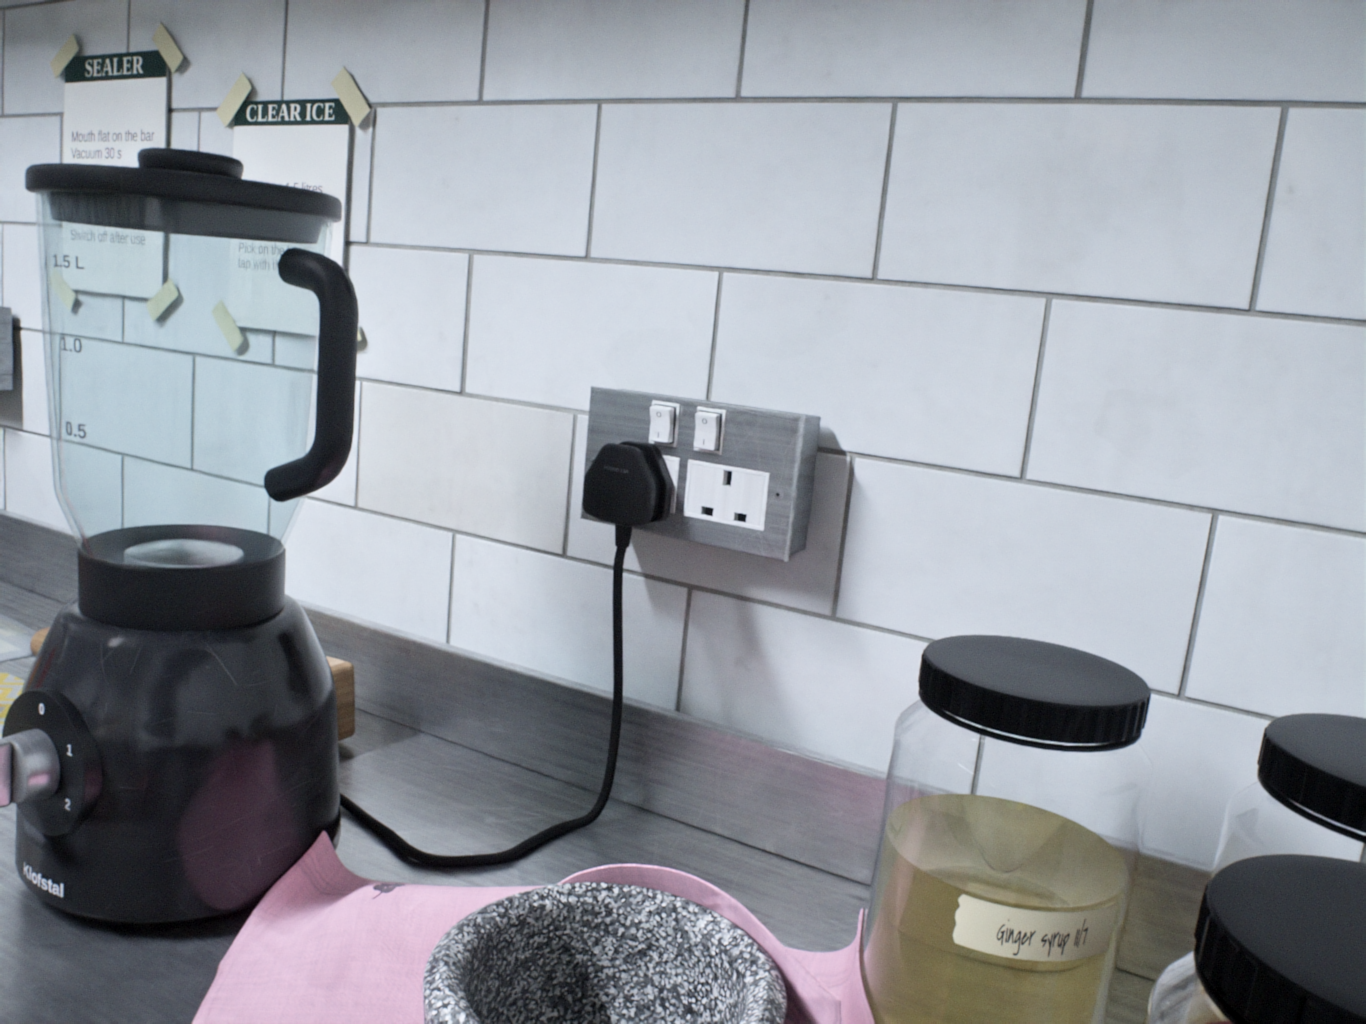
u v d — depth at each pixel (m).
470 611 0.831
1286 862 0.308
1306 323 0.540
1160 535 0.586
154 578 0.530
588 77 0.726
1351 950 0.263
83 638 0.531
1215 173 0.551
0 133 1.063
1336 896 0.290
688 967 0.437
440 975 0.379
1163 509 0.583
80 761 0.510
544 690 0.761
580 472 0.766
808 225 0.663
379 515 0.868
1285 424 0.550
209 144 0.913
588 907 0.445
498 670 0.779
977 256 0.616
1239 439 0.561
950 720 0.454
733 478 0.658
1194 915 0.566
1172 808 0.599
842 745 0.692
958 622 0.647
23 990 0.486
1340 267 0.529
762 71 0.665
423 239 0.811
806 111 0.655
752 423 0.648
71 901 0.529
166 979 0.506
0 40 1.047
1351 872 0.305
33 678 0.543
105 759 0.516
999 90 0.598
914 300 0.637
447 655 0.801
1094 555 0.604
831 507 0.677
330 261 0.501
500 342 0.788
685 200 0.702
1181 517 0.579
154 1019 0.478
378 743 0.796
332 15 0.830
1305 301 0.538
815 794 0.668
